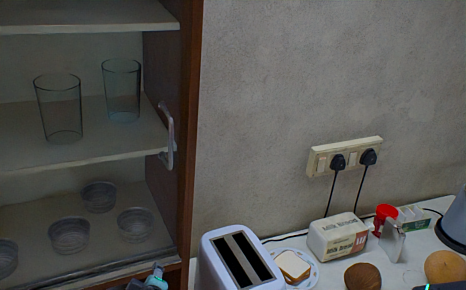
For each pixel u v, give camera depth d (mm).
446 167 1727
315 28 1165
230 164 1286
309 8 1128
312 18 1146
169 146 754
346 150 1413
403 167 1624
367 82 1339
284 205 1473
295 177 1425
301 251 1451
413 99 1458
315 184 1482
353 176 1539
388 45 1297
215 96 1146
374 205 1674
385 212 1518
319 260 1444
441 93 1497
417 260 1490
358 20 1209
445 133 1617
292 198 1471
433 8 1294
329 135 1390
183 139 813
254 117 1233
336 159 1396
